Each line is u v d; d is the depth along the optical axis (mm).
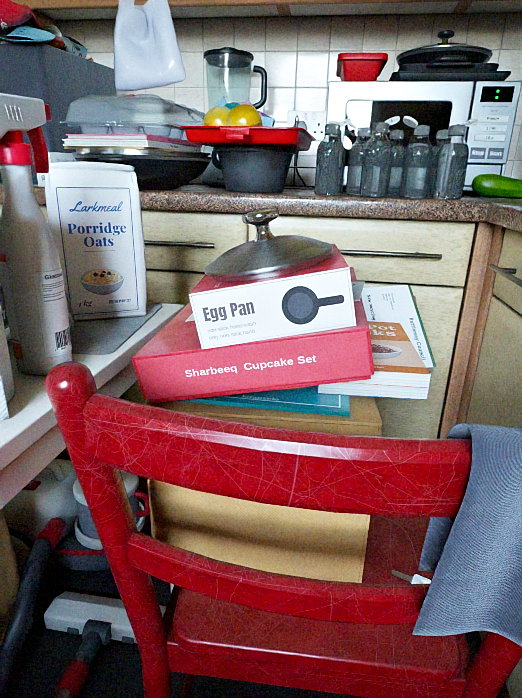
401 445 329
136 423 362
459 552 337
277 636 541
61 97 1142
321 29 1417
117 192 641
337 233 1041
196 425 349
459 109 1123
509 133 1123
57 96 1129
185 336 557
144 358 515
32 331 488
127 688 913
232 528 578
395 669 512
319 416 522
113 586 1135
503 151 1136
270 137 939
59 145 1155
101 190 633
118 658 968
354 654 523
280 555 587
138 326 668
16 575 957
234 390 519
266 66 1473
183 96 1539
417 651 528
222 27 1454
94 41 1521
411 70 1149
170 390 525
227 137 918
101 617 1005
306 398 552
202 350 502
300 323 482
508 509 328
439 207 964
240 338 492
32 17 1079
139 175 1008
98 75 1263
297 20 1418
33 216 456
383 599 405
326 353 485
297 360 492
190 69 1508
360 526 562
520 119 1422
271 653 526
